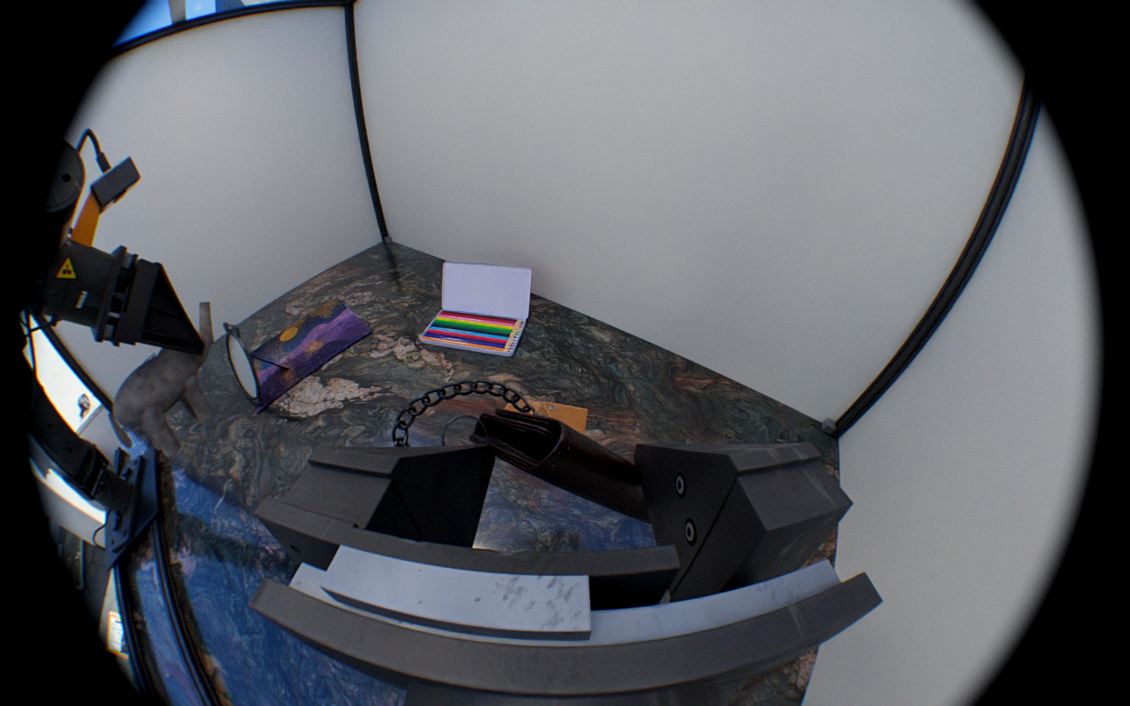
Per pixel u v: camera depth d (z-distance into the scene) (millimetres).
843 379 348
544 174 458
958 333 167
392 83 484
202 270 413
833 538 265
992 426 96
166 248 309
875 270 251
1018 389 74
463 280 564
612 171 395
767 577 51
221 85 253
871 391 311
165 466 243
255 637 143
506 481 343
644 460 126
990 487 79
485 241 633
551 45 308
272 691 106
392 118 553
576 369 485
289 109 429
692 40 226
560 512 318
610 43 274
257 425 351
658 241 423
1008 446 73
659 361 506
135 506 153
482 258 672
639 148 353
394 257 782
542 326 563
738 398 448
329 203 662
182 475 247
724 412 427
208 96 242
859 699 78
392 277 694
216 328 490
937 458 157
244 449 316
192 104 219
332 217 690
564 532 301
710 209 351
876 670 87
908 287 228
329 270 739
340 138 590
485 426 175
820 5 119
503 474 350
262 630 153
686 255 410
